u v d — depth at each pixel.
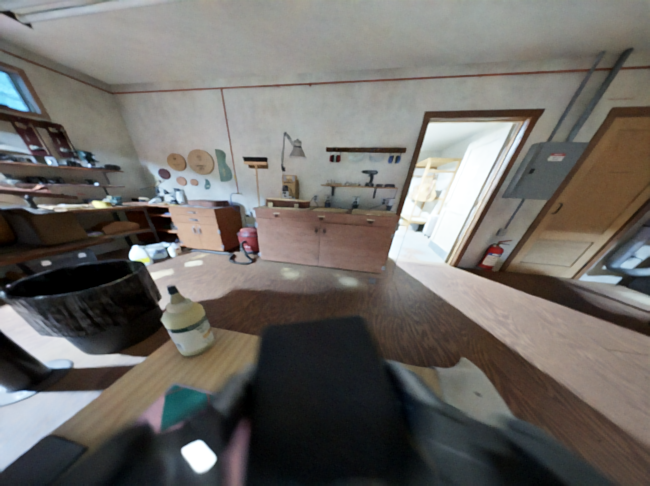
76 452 0.188
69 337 0.830
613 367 1.039
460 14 1.100
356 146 1.941
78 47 1.528
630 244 1.834
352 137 1.908
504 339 1.207
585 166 1.678
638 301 1.754
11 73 1.569
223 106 1.955
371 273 2.079
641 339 1.264
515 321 1.388
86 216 2.110
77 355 0.963
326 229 1.843
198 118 2.103
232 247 2.564
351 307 1.464
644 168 1.619
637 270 1.802
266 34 1.310
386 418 0.077
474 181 2.179
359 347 0.103
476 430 0.061
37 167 1.739
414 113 1.721
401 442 0.071
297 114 1.901
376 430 0.074
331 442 0.071
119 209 1.942
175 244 2.353
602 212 1.830
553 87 1.479
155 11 1.172
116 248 2.429
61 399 0.770
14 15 1.214
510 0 1.009
